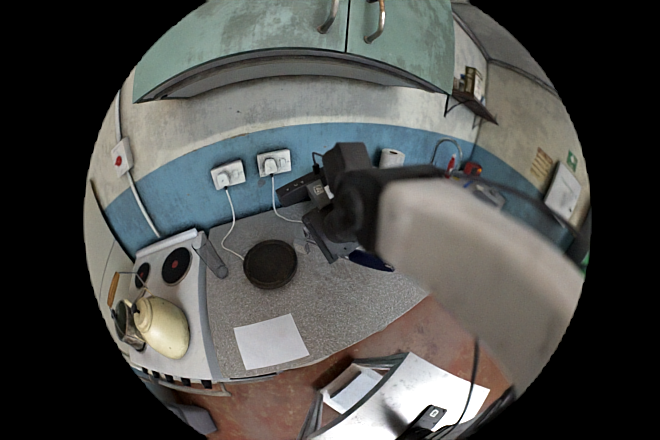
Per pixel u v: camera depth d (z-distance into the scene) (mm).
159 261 383
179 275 367
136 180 252
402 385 207
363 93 540
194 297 337
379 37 166
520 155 740
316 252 544
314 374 784
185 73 89
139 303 130
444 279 68
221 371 204
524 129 571
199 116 321
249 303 382
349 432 111
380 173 105
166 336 148
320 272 487
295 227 625
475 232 51
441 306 1189
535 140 493
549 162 406
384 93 570
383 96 580
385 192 96
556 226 433
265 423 346
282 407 517
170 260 398
